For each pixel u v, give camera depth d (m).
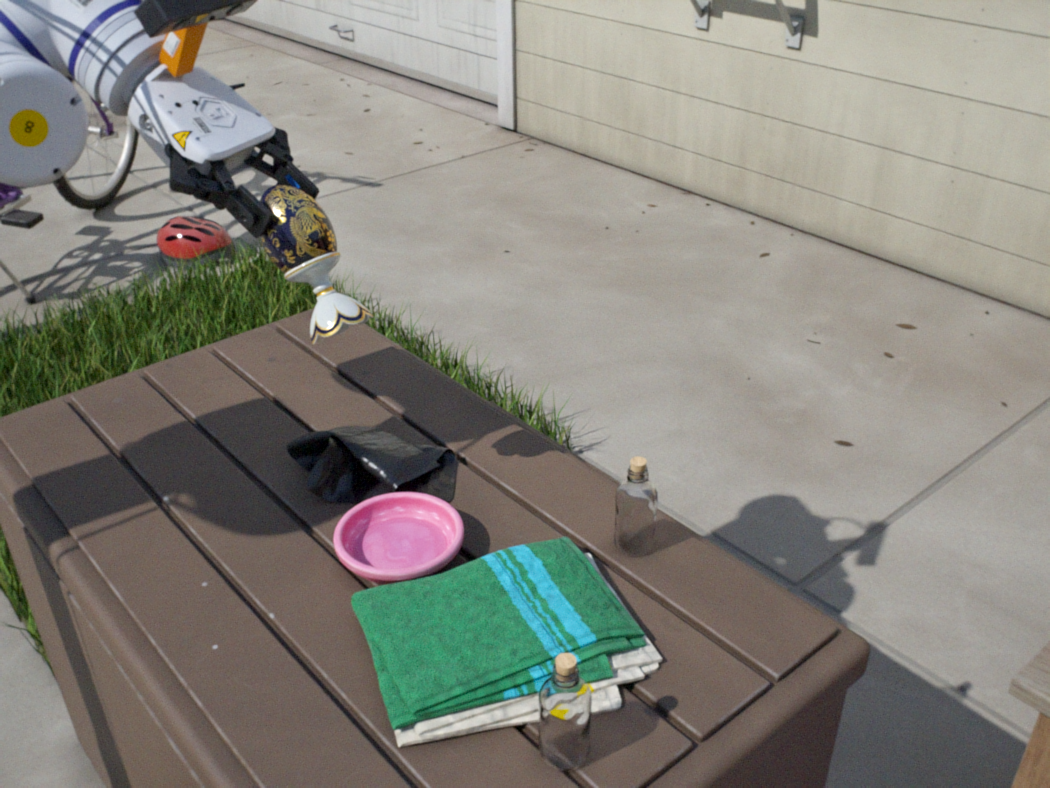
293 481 1.111
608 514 1.054
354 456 1.084
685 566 0.984
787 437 2.166
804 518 1.934
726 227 3.146
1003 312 2.640
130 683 0.940
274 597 0.955
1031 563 1.813
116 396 1.267
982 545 1.857
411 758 0.797
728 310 2.670
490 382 2.258
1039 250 2.565
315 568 0.989
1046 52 2.384
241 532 1.037
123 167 3.451
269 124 0.976
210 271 2.741
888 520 1.931
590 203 3.333
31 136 0.809
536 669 0.841
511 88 3.898
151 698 0.876
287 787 0.775
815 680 0.870
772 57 2.976
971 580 1.779
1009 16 2.420
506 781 0.778
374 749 0.805
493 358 2.473
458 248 3.038
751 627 0.913
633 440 2.166
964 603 1.730
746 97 3.098
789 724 0.847
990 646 1.644
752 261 2.929
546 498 1.078
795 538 1.884
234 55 5.168
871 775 1.439
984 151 2.586
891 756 1.466
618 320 2.631
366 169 3.650
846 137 2.883
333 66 4.932
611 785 0.773
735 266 2.902
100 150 3.897
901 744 1.483
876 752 1.472
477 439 1.174
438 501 1.028
